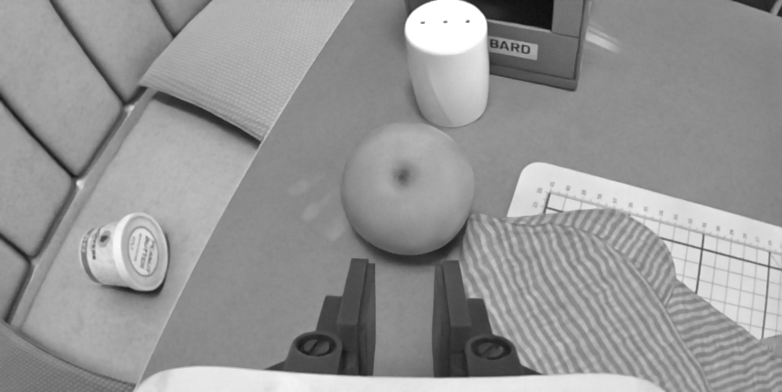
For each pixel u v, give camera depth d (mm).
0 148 559
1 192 569
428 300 275
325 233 306
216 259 303
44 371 471
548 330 243
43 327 593
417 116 347
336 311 139
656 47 361
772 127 308
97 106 732
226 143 742
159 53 842
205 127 767
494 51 340
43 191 650
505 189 308
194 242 652
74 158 704
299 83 379
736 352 220
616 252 260
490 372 105
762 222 267
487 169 318
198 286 294
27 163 613
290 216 315
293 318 277
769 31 363
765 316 234
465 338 120
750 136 307
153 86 765
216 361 265
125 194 713
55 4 617
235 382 77
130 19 758
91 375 493
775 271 248
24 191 613
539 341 241
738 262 256
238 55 705
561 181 303
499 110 342
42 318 602
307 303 282
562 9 291
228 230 314
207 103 715
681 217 278
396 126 264
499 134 331
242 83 685
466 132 335
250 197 326
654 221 280
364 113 354
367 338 125
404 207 244
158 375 76
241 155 726
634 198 290
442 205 248
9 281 591
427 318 270
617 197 292
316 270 293
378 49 389
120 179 732
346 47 394
